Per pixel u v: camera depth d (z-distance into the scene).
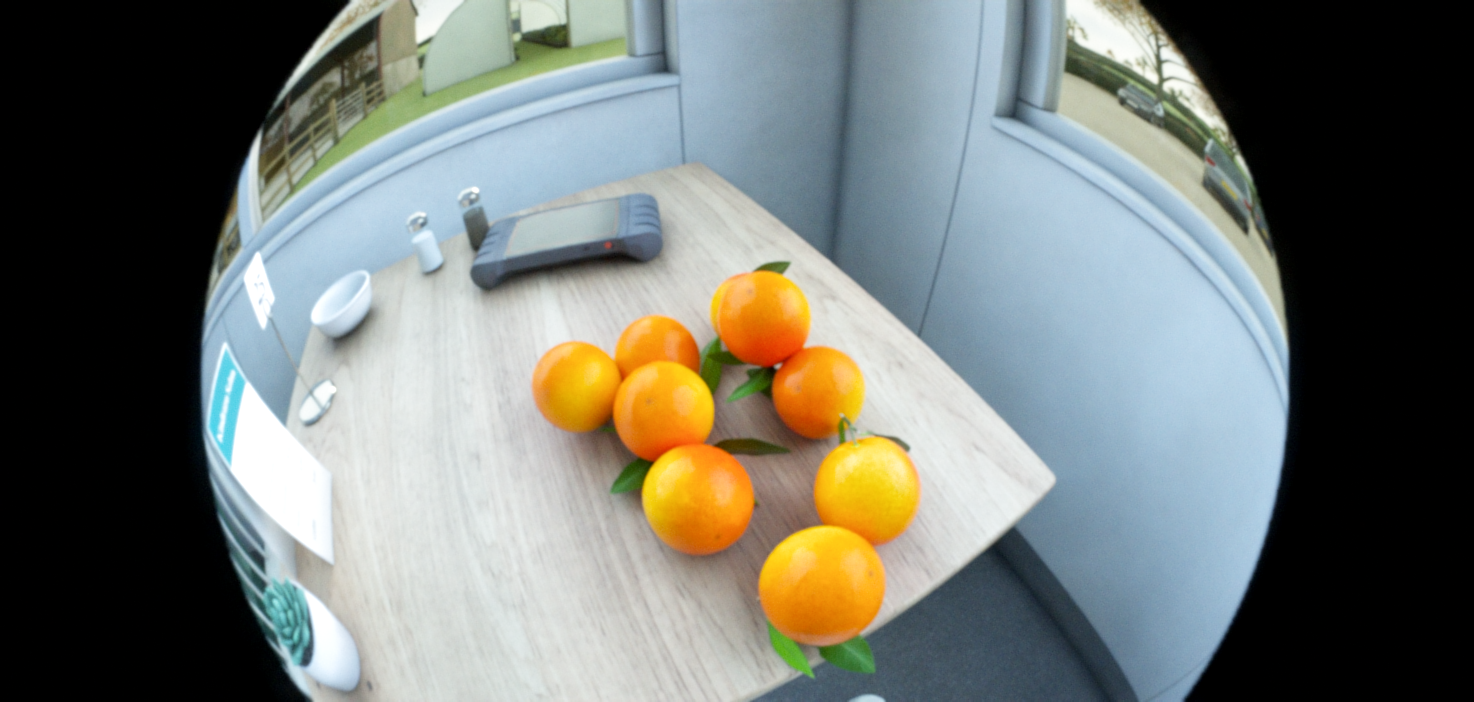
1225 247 0.358
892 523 0.263
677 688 0.239
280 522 0.205
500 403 0.391
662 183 0.692
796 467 0.348
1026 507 0.315
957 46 0.632
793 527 0.315
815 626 0.215
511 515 0.317
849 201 1.116
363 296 0.458
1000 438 0.361
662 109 0.800
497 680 0.230
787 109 0.919
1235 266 0.346
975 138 0.710
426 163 0.631
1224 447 0.403
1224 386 0.394
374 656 0.217
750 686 0.241
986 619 0.905
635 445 0.303
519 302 0.492
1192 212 0.408
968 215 0.807
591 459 0.353
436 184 0.668
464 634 0.248
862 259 1.162
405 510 0.310
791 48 0.818
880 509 0.260
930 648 0.874
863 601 0.216
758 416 0.382
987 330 0.872
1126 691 0.596
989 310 0.849
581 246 0.505
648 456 0.308
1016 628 0.876
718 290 0.401
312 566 0.253
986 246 0.797
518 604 0.270
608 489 0.335
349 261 0.641
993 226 0.763
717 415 0.383
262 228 0.474
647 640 0.260
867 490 0.262
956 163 0.777
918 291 1.021
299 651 0.133
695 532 0.261
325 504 0.292
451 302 0.499
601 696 0.232
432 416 0.379
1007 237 0.743
